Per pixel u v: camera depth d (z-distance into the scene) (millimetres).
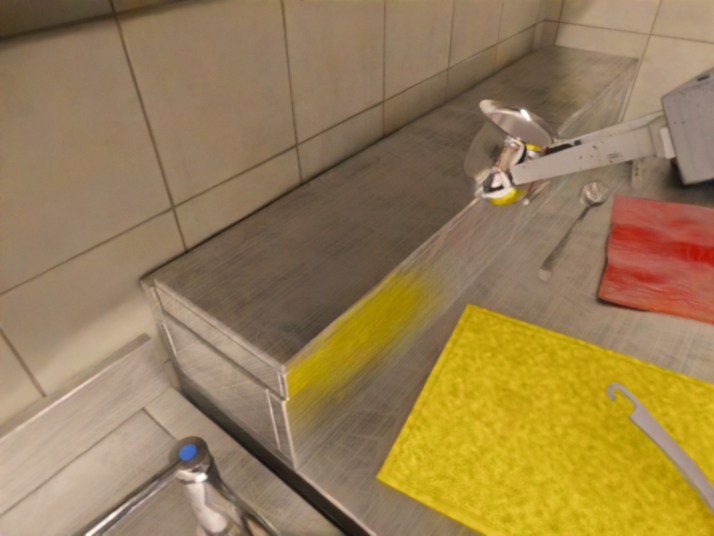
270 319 479
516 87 959
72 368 544
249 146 621
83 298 522
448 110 877
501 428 573
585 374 630
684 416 579
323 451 560
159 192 545
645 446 551
